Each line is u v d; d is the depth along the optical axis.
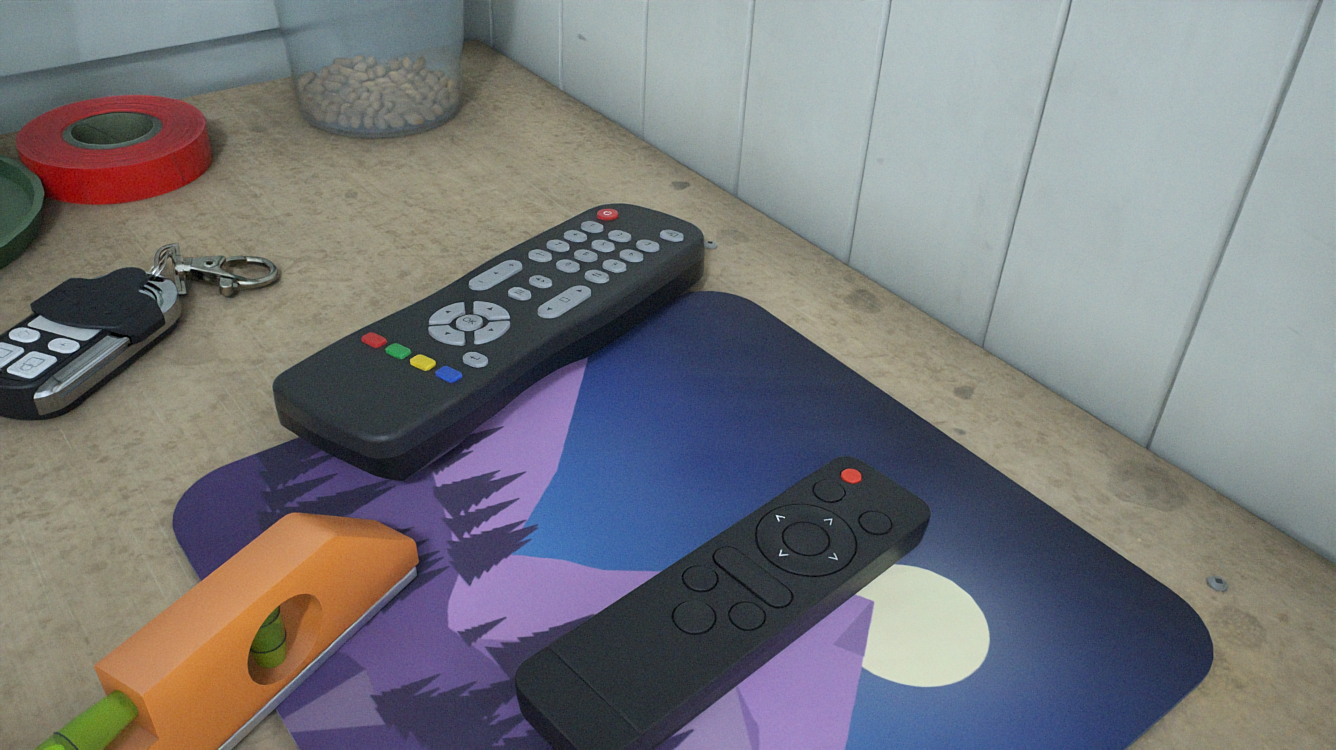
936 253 0.497
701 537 0.382
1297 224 0.368
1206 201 0.390
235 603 0.293
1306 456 0.392
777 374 0.460
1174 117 0.389
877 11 0.478
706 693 0.313
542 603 0.354
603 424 0.428
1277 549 0.396
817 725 0.323
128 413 0.422
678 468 0.410
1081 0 0.402
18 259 0.504
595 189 0.588
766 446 0.422
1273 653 0.357
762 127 0.562
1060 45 0.416
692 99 0.599
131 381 0.438
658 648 0.321
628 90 0.643
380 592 0.344
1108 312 0.437
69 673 0.327
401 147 0.616
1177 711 0.337
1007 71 0.437
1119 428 0.451
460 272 0.515
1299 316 0.377
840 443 0.426
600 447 0.417
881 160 0.505
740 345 0.475
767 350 0.473
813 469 0.413
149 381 0.439
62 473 0.394
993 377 0.471
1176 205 0.399
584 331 0.439
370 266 0.515
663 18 0.596
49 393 0.409
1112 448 0.437
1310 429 0.387
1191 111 0.383
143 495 0.388
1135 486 0.419
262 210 0.552
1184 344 0.417
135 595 0.352
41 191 0.531
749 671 0.328
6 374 0.410
